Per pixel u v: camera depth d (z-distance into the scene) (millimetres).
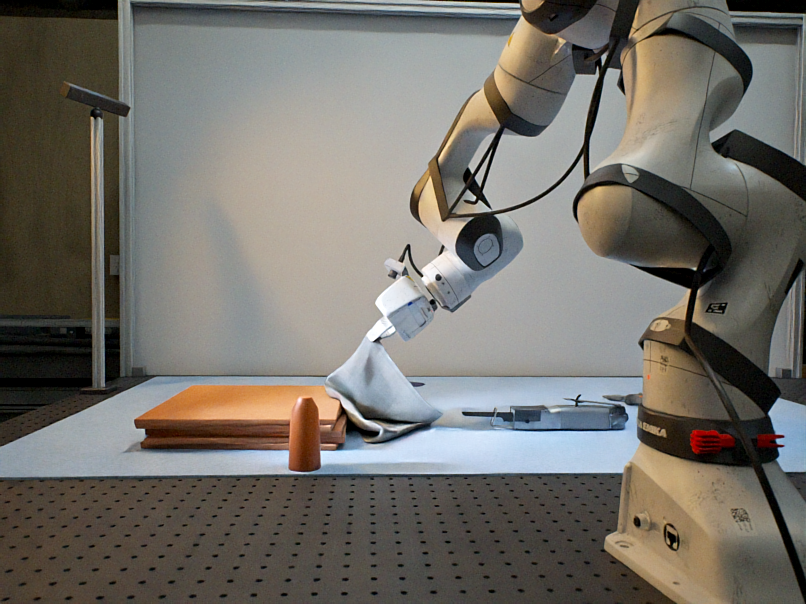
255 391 1161
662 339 586
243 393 1139
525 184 1719
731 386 558
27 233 2416
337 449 953
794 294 1742
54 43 2395
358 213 1698
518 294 1730
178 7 1649
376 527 663
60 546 608
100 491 766
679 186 544
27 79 2395
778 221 559
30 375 1720
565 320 1739
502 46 1702
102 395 1389
